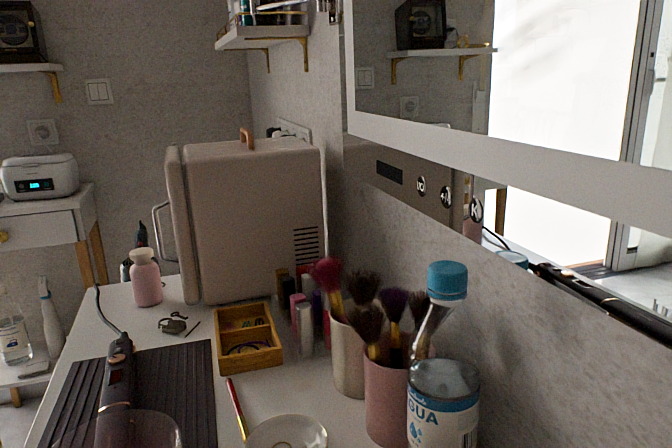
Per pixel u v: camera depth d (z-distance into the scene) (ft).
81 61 5.296
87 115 5.457
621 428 1.097
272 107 4.631
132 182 5.793
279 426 1.761
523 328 1.391
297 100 3.636
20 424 5.662
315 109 3.192
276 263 2.745
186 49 5.570
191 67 5.638
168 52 5.524
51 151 5.218
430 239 1.870
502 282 1.459
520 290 1.381
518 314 1.404
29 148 5.378
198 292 2.671
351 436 1.748
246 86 5.876
